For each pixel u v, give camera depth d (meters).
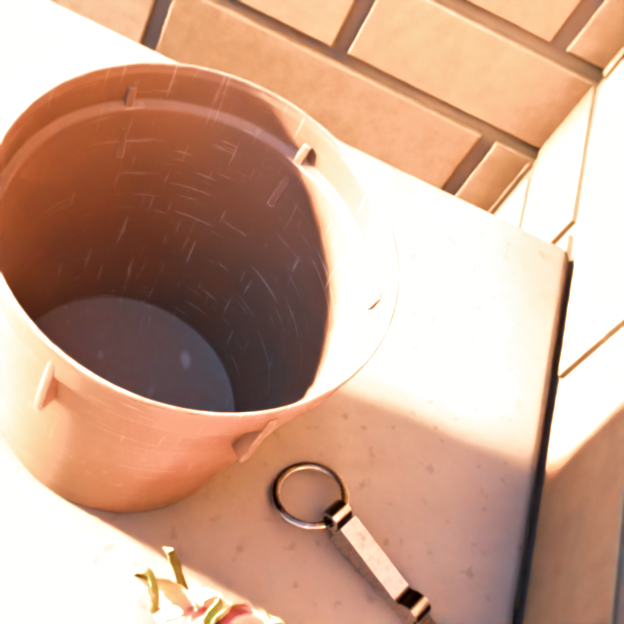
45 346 0.289
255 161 0.381
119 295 0.438
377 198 0.357
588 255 0.536
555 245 0.556
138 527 0.394
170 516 0.401
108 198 0.391
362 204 0.363
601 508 0.410
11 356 0.327
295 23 0.681
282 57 0.704
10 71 0.485
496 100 0.687
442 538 0.438
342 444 0.444
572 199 0.598
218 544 0.402
